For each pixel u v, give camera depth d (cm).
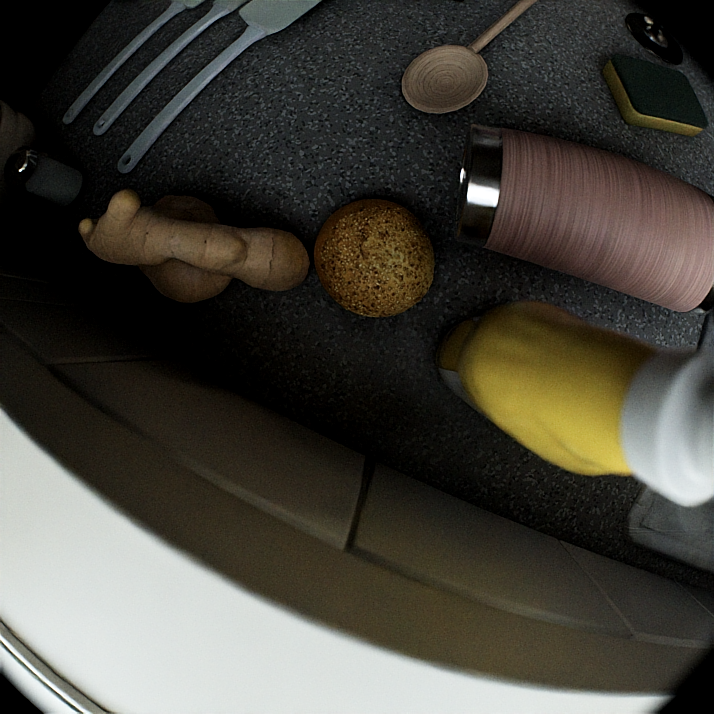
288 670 9.8
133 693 10.7
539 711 9.1
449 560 16.3
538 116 25.3
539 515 26.4
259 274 23.1
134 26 28.6
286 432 24.4
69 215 29.6
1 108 20.9
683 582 24.9
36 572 10.8
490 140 18.8
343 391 27.6
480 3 25.1
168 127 28.3
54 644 11.1
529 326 11.9
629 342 8.7
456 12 25.5
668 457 5.8
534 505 26.5
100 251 21.0
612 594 18.0
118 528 10.2
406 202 26.7
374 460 27.1
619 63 21.3
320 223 27.3
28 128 24.7
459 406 26.8
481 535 21.0
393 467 27.4
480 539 20.3
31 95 29.9
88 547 10.4
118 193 18.2
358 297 24.4
